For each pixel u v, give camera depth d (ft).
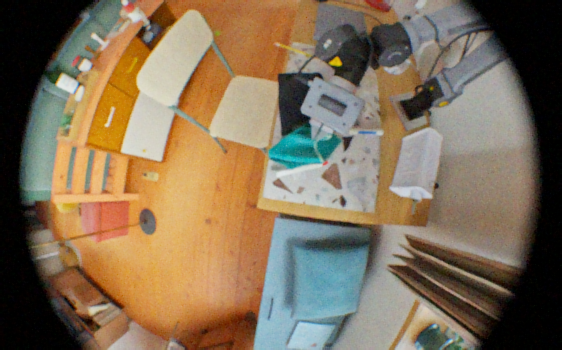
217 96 3.847
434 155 0.835
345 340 1.925
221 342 2.524
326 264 1.660
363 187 1.204
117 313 2.758
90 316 2.034
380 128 1.234
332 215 1.206
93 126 1.398
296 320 1.909
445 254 0.666
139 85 0.917
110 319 2.341
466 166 0.843
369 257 2.275
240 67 3.900
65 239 1.134
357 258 1.670
